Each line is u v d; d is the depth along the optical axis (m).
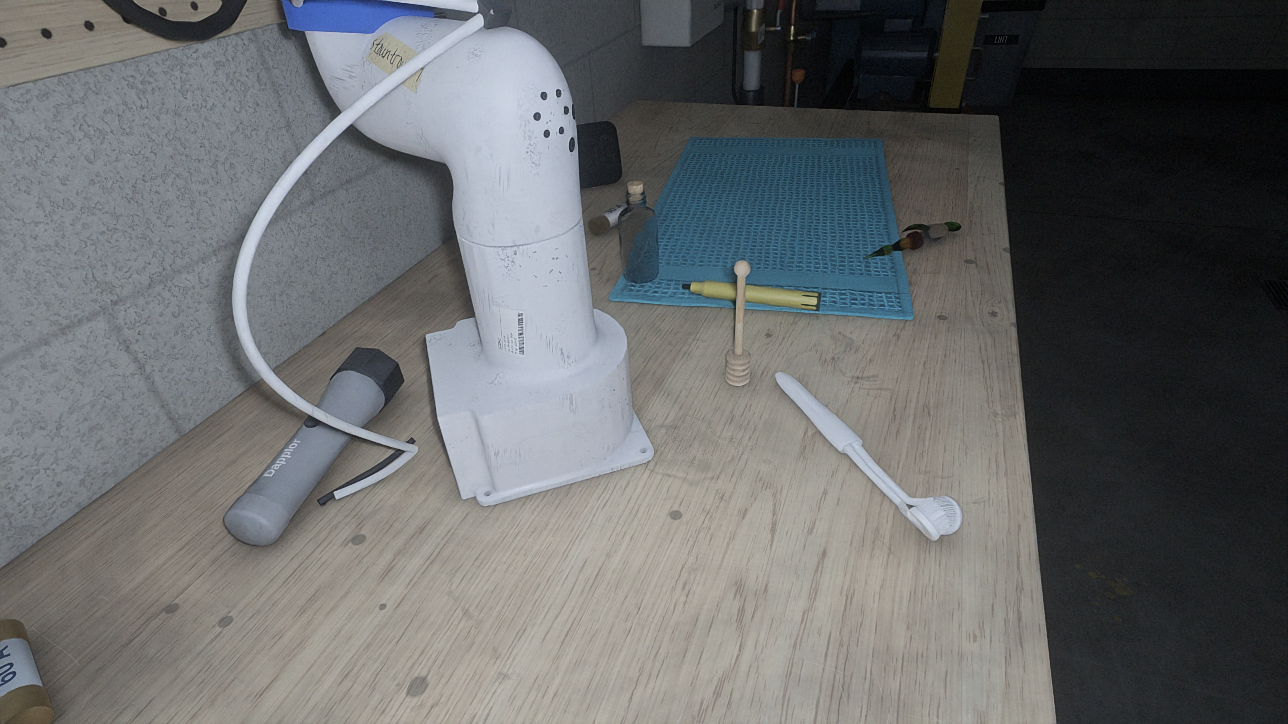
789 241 0.763
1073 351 2.065
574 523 0.453
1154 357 2.021
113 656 0.394
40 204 0.441
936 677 0.356
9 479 0.451
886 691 0.352
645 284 0.702
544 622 0.394
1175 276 2.378
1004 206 0.813
